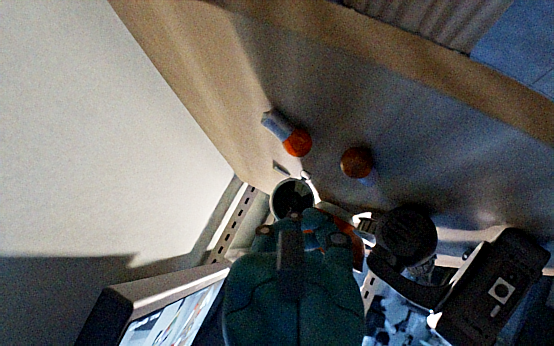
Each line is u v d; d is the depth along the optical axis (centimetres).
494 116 11.3
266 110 22.8
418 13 71.1
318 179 34.5
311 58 14.0
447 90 11.7
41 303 26.5
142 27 19.6
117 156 29.3
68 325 32.5
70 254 28.3
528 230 18.6
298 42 13.4
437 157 16.5
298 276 13.9
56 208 24.2
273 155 34.5
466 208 20.9
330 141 22.2
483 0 58.5
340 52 12.6
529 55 78.6
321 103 17.5
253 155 39.8
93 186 27.7
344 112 17.2
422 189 21.9
